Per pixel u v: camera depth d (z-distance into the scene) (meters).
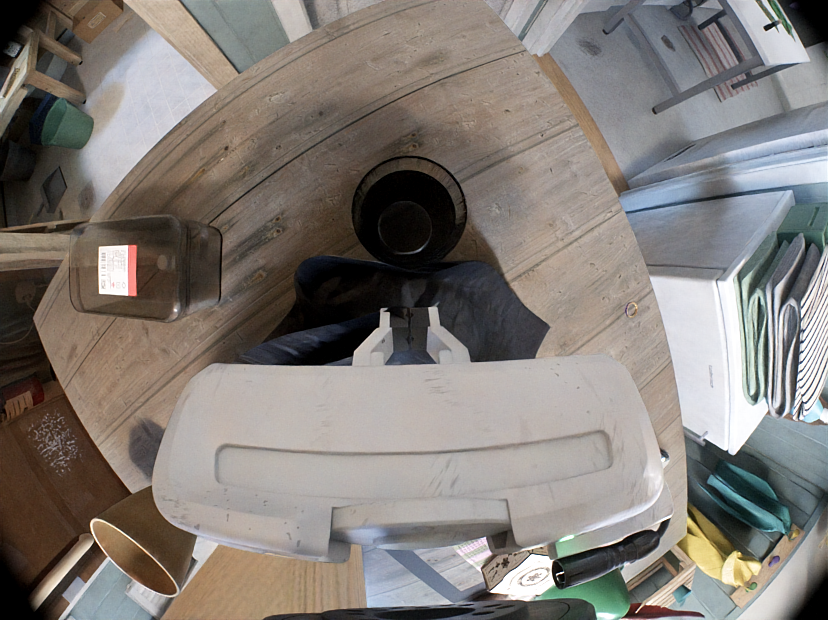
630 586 0.695
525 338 0.342
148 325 0.307
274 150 0.294
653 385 0.381
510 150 0.315
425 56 0.290
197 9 0.297
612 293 0.351
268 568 0.206
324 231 0.313
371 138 0.302
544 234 0.333
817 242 0.256
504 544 0.092
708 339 0.451
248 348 0.324
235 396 0.103
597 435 0.096
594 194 0.330
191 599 0.145
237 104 0.279
